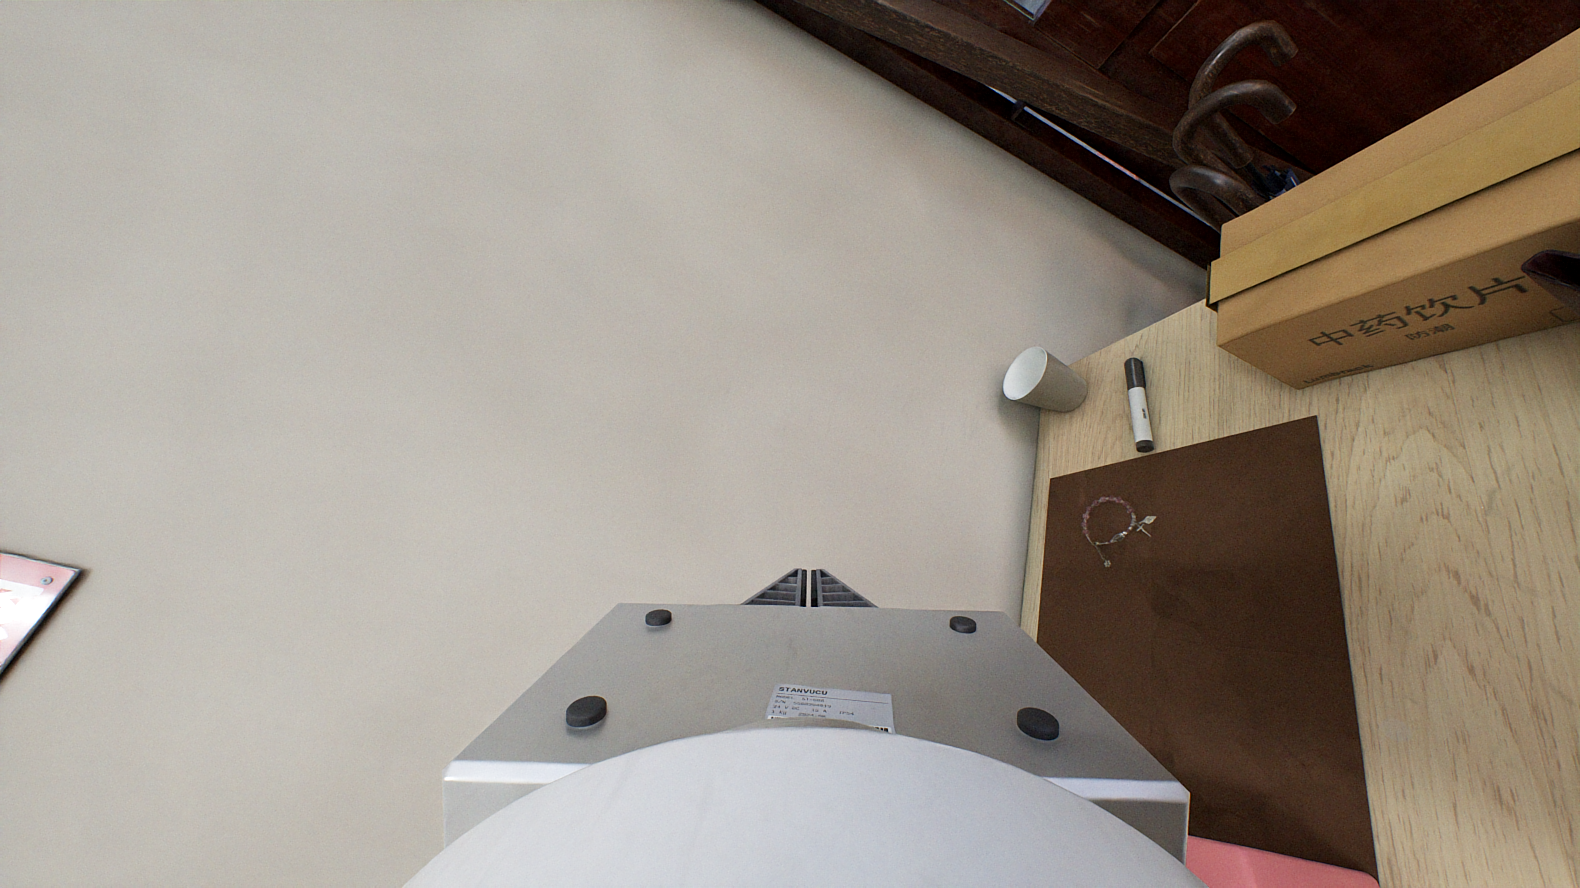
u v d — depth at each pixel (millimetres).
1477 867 278
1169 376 576
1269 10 710
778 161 728
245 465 433
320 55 547
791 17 807
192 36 509
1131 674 494
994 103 870
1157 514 528
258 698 397
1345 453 399
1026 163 931
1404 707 323
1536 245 276
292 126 518
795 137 752
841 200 750
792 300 672
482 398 511
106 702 370
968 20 730
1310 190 392
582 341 561
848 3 710
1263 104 543
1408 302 330
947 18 721
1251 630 414
